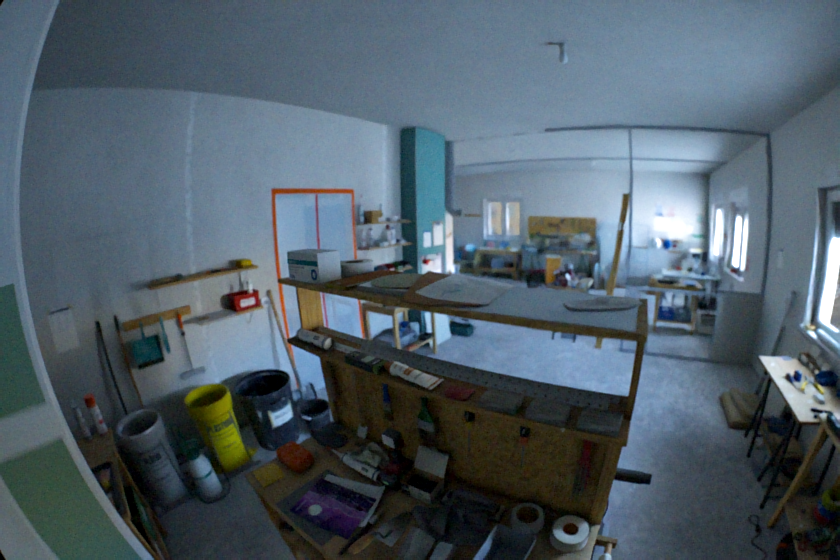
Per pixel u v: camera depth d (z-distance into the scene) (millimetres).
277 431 2070
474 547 822
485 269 9216
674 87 2196
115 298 1290
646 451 2185
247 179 2246
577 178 8111
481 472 1080
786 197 2490
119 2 429
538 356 4105
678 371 3431
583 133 4171
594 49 1782
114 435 1148
